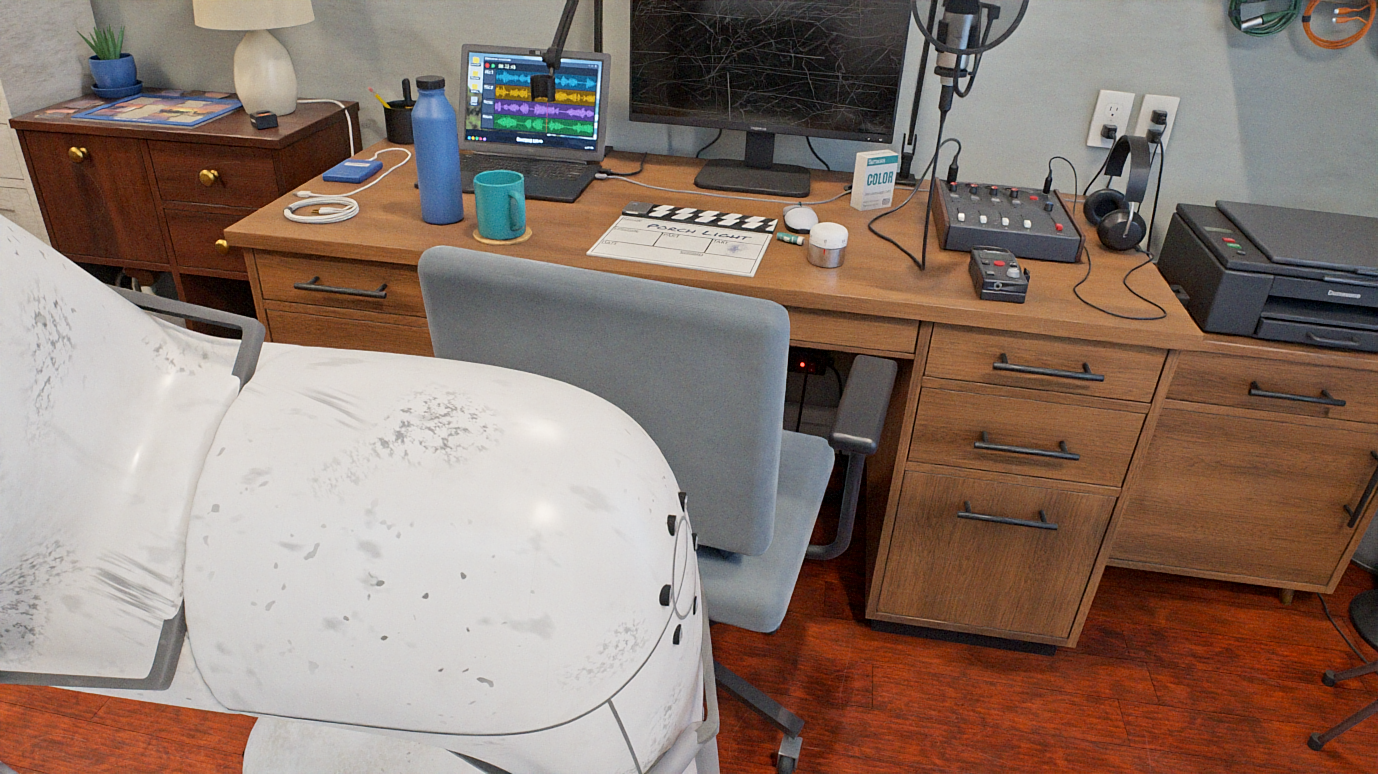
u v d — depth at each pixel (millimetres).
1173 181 1891
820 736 1571
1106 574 1966
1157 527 1808
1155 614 1863
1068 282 1482
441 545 156
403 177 1805
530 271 969
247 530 157
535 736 170
